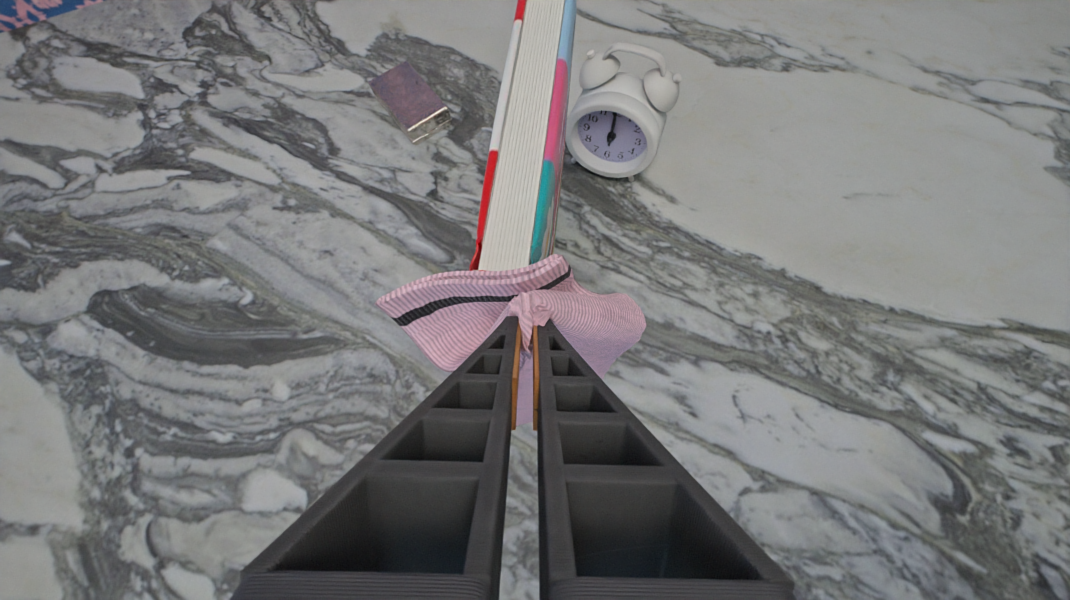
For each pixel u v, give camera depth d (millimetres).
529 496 303
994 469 303
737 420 318
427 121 391
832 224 372
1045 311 342
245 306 356
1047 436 310
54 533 301
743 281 355
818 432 314
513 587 284
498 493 52
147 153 412
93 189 399
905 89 421
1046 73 425
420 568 59
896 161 393
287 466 313
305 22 468
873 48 440
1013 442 309
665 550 58
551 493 52
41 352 346
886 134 403
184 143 415
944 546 288
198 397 331
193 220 385
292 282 363
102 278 367
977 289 349
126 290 363
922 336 337
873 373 328
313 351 342
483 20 464
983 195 379
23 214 391
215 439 320
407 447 64
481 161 401
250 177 400
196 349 344
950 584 280
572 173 395
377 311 352
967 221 371
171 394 332
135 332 350
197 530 299
